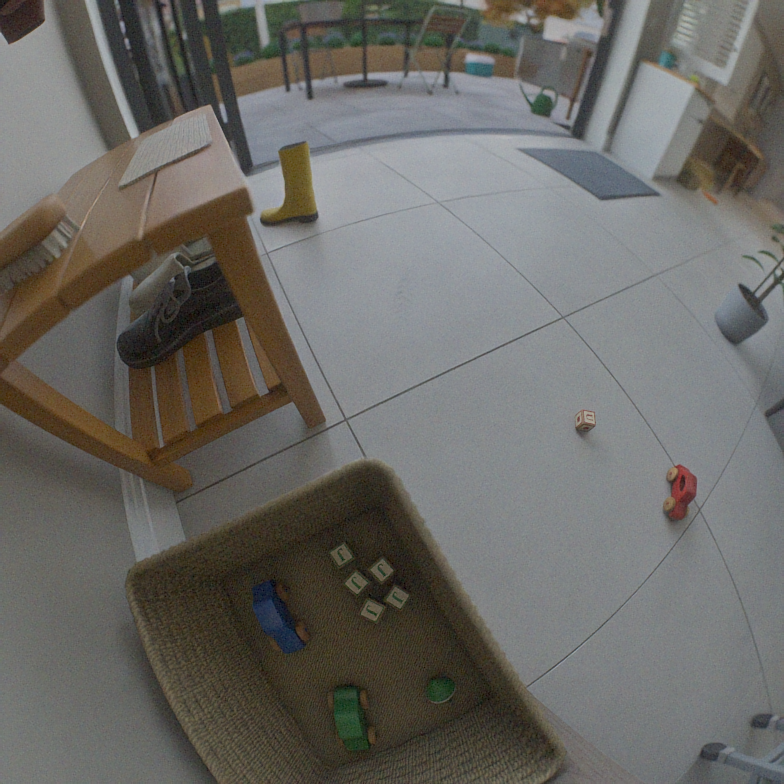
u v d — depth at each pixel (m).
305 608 0.445
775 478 0.538
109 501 0.342
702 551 0.474
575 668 0.396
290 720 0.342
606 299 0.788
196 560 0.325
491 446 0.586
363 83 2.079
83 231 0.182
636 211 1.120
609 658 0.398
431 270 0.795
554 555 0.495
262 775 0.199
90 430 0.288
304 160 0.703
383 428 0.598
